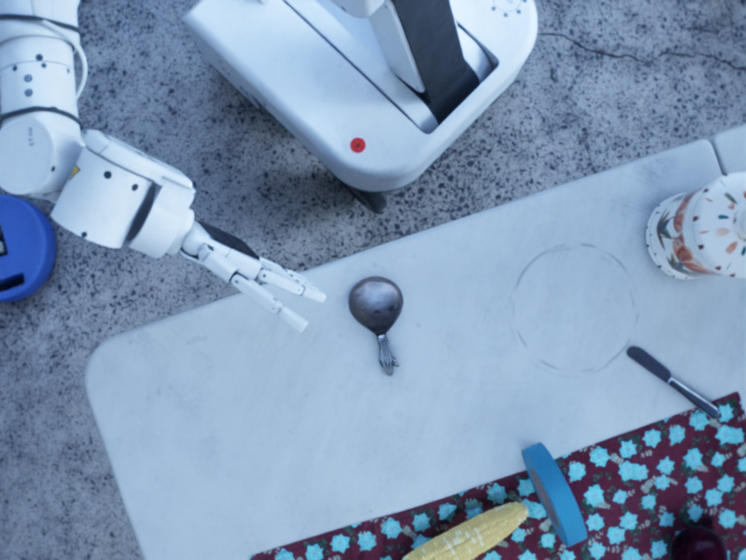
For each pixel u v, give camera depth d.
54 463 1.613
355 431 0.880
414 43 1.099
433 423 0.881
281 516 0.877
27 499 1.610
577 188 0.890
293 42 1.263
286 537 0.876
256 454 0.879
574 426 0.880
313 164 1.636
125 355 0.883
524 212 0.889
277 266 0.801
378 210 1.516
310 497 0.877
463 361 0.883
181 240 0.690
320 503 0.877
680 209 0.792
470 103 1.260
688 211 0.765
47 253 1.570
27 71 0.640
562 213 0.889
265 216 1.632
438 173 1.635
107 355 0.883
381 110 1.258
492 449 0.879
